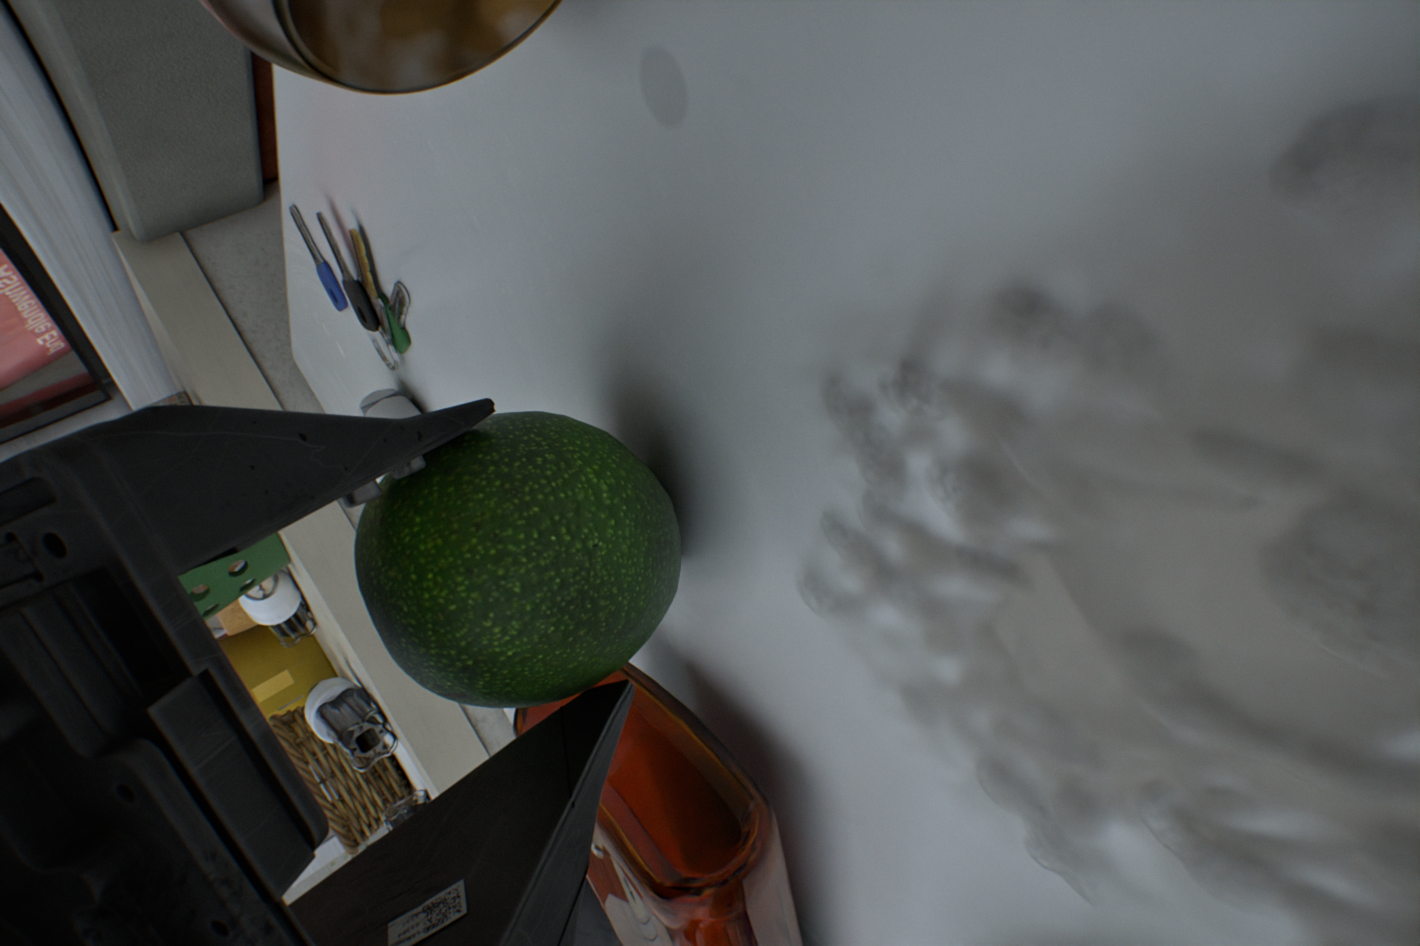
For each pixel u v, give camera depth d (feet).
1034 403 0.402
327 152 1.071
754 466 0.622
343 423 0.455
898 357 0.457
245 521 0.385
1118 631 0.421
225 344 2.030
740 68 0.450
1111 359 0.356
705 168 0.510
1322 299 0.284
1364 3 0.248
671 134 0.520
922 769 0.636
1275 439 0.322
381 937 0.493
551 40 0.574
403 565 0.537
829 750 0.743
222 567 2.086
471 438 0.576
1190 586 0.376
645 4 0.485
